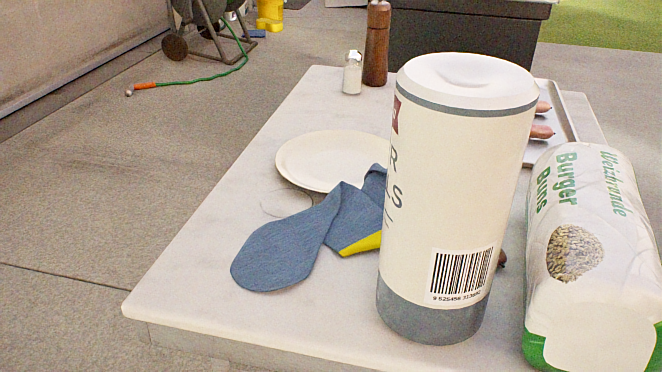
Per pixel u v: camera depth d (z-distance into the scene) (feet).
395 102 1.425
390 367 1.681
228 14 13.094
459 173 1.347
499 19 5.067
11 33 7.971
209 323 1.790
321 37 12.142
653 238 1.626
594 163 1.940
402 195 1.480
